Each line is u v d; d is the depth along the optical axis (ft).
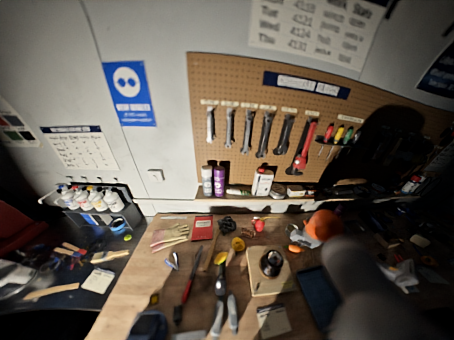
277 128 2.083
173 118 1.945
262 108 1.888
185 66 1.573
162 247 2.363
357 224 3.213
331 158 2.502
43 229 2.387
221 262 2.079
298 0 1.201
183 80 1.666
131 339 1.117
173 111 1.887
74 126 1.816
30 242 2.151
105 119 1.841
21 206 5.579
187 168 2.492
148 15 1.217
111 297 1.605
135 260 2.122
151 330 1.237
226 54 1.531
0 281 1.433
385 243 2.569
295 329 1.491
